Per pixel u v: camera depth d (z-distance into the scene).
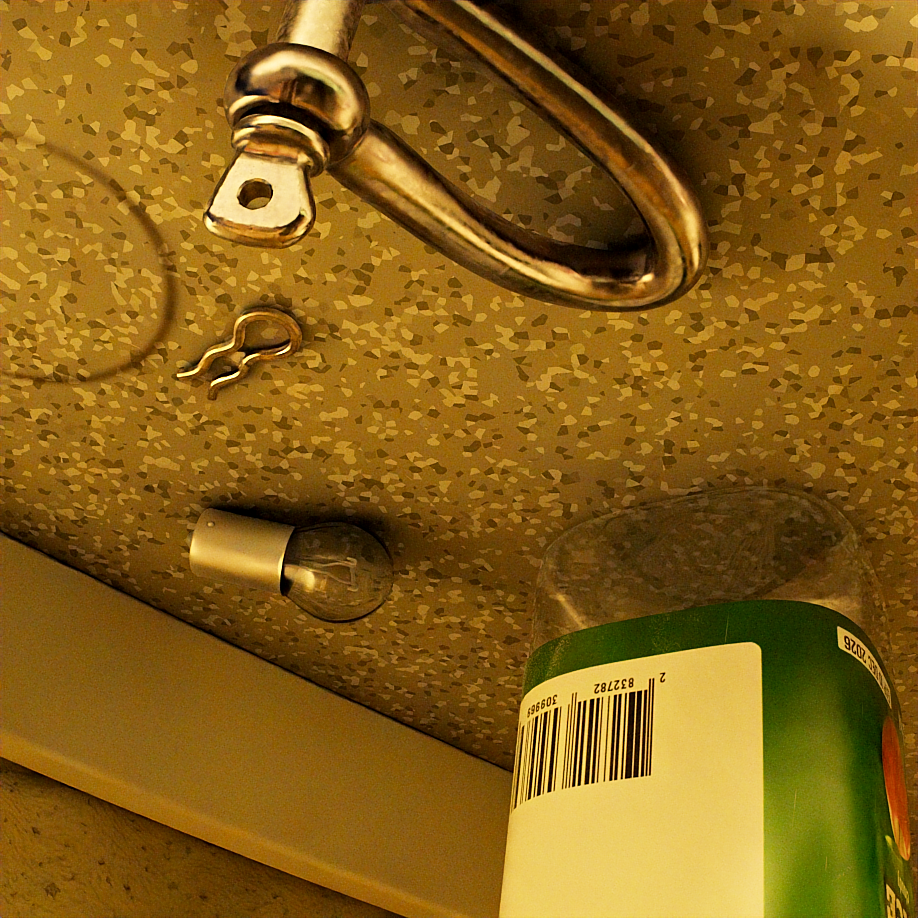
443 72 0.200
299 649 0.341
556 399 0.256
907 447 0.255
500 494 0.281
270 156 0.161
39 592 0.312
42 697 0.300
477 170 0.215
